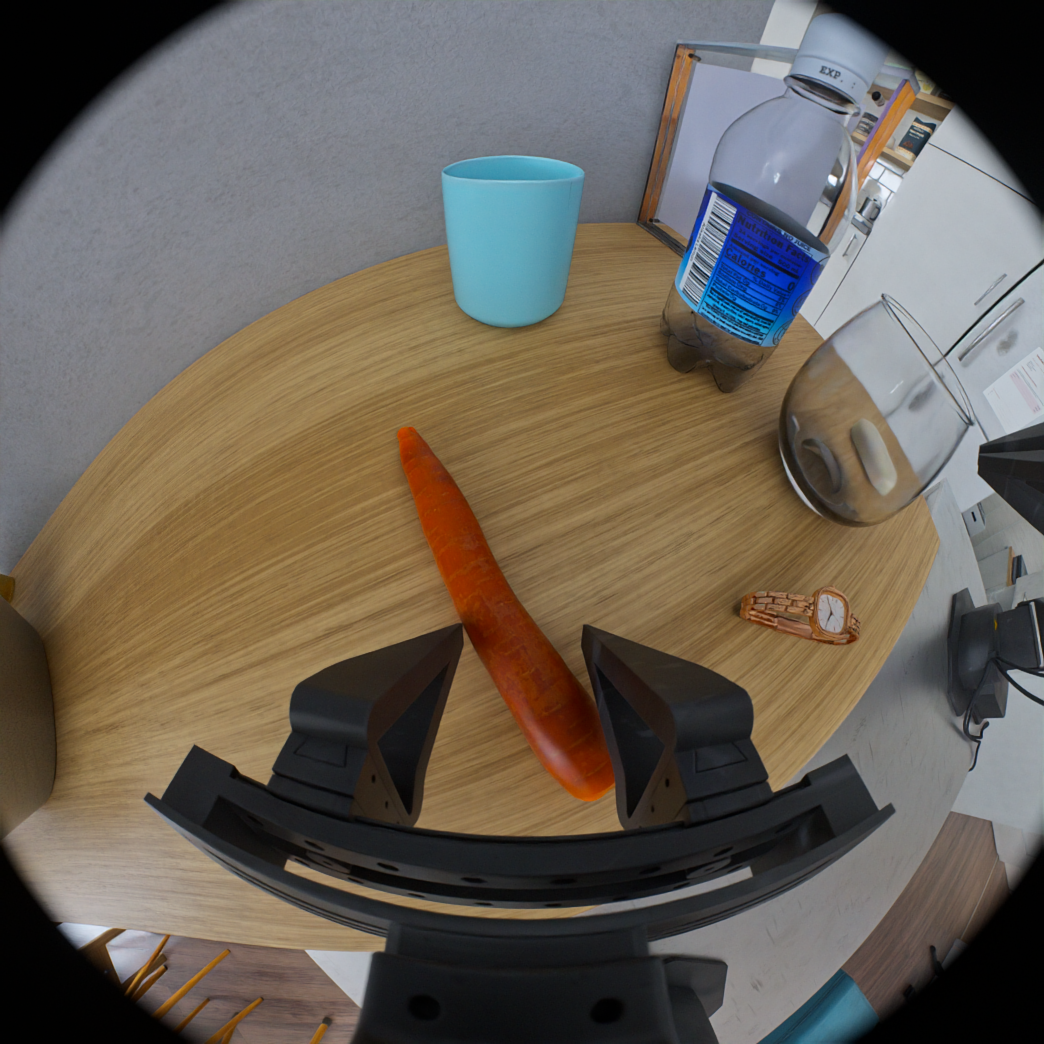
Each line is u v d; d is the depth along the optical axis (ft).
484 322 0.641
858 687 0.453
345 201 0.564
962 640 0.704
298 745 0.197
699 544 0.541
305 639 0.470
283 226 0.530
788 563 0.536
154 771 0.331
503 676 0.404
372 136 0.410
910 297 2.020
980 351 1.235
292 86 0.182
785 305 0.406
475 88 0.355
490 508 0.548
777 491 0.582
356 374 0.635
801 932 0.379
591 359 0.660
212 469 0.560
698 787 0.175
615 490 0.566
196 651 0.442
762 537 0.550
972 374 1.492
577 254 0.812
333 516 0.536
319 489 0.550
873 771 0.624
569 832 0.393
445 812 0.399
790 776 0.406
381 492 0.552
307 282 0.730
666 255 0.855
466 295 0.588
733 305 0.453
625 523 0.548
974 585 0.871
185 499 0.536
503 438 0.590
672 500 0.565
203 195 0.293
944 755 0.561
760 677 0.471
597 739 0.366
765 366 0.702
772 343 0.499
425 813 0.396
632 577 0.521
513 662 0.401
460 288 0.583
